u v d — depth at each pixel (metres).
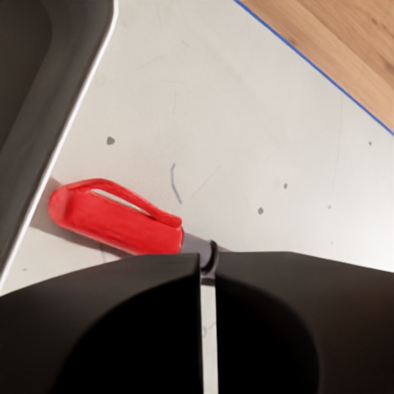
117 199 0.174
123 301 0.061
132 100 0.178
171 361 0.072
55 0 0.160
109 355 0.056
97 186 0.156
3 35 0.153
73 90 0.137
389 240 0.240
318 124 0.220
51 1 0.160
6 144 0.152
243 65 0.202
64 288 0.067
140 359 0.064
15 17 0.155
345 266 0.080
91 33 0.149
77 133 0.168
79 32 0.160
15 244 0.126
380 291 0.061
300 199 0.214
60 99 0.145
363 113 0.234
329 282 0.067
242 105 0.201
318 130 0.220
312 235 0.216
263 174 0.204
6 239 0.128
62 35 0.161
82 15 0.160
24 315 0.056
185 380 0.076
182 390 0.075
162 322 0.069
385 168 0.240
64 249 0.164
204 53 0.193
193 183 0.189
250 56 0.203
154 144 0.181
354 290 0.062
